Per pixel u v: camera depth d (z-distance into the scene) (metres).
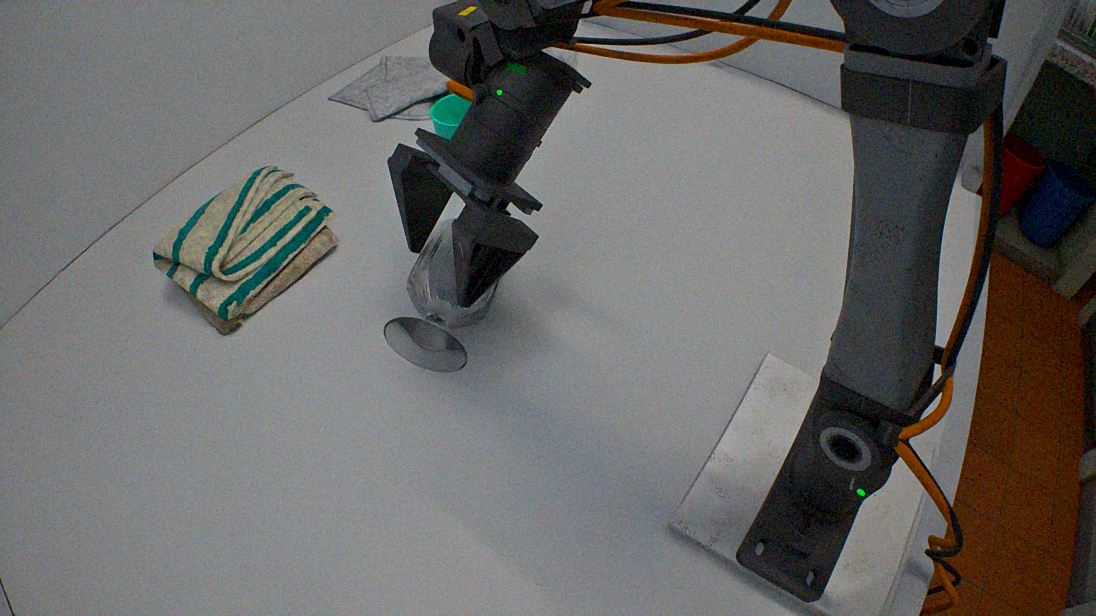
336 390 0.467
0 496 0.372
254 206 0.543
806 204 0.616
